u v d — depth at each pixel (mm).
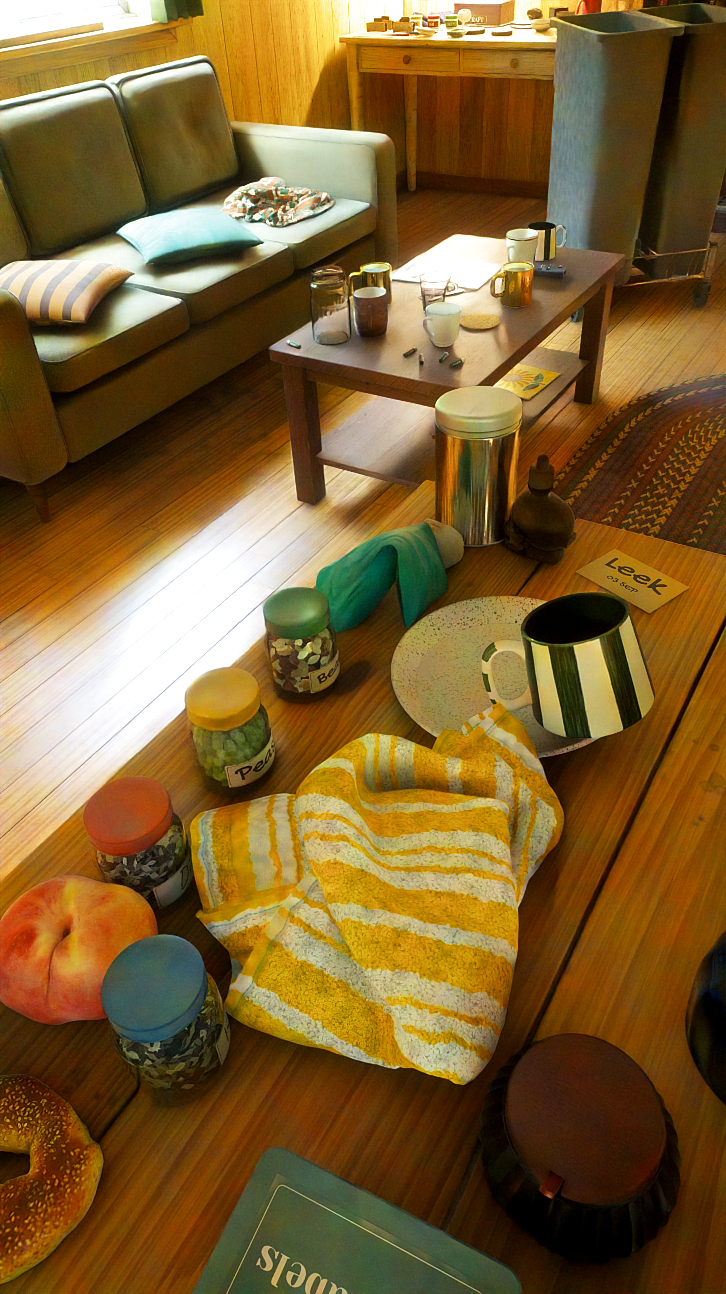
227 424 2817
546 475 841
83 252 2766
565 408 2797
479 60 3843
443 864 557
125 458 2671
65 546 2315
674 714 727
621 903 595
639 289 3562
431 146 4772
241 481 2535
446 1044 472
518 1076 448
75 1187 462
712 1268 442
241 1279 403
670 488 2390
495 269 2512
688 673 764
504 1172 434
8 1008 559
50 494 2522
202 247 2639
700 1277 439
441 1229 460
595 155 2984
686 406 2752
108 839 549
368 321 2124
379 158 3119
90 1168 471
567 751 669
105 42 3066
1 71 2787
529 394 2554
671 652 786
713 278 3610
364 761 634
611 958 566
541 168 4545
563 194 3261
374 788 652
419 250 4080
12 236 2629
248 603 2091
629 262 3238
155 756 716
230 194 3263
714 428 2635
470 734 668
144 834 551
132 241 2733
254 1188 430
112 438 2451
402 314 2296
